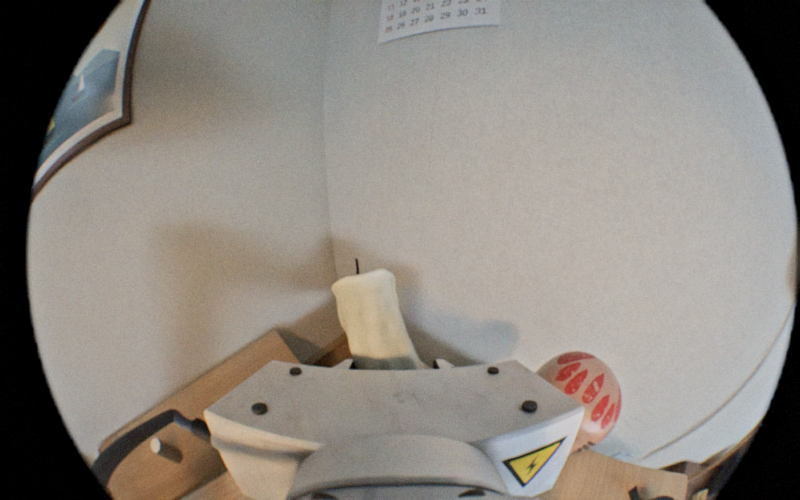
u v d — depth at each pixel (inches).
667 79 3.65
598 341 13.07
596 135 8.81
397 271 25.62
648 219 8.28
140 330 10.64
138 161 7.67
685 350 7.13
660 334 8.96
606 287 11.65
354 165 23.03
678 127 4.64
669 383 8.25
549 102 9.75
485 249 17.32
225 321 21.32
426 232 20.55
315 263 31.89
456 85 12.82
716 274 4.74
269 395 2.41
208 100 11.28
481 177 15.06
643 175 7.66
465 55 11.21
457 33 10.51
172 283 14.22
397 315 5.61
